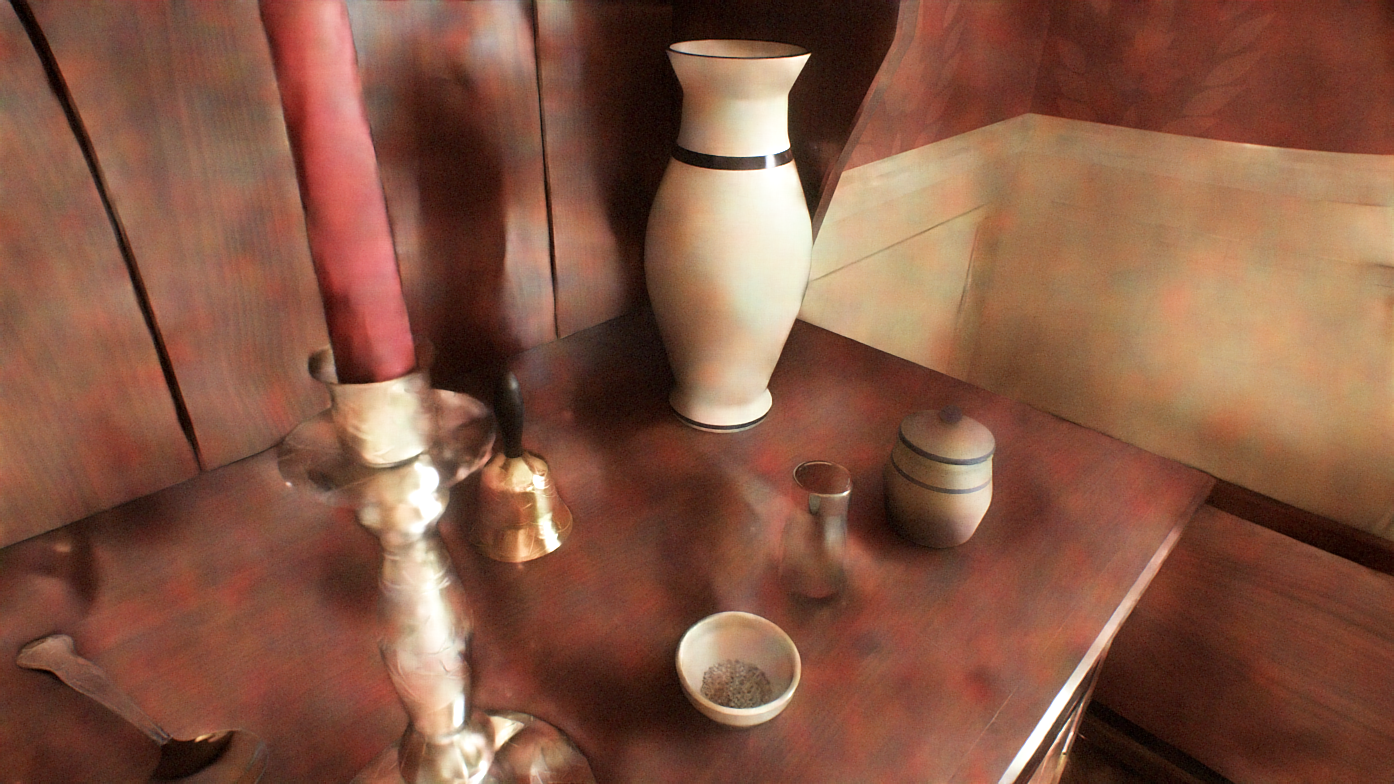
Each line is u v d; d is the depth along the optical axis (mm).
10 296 436
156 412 504
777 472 553
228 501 516
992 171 1365
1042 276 1454
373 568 464
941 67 1118
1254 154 1177
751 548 484
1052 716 390
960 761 364
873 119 1040
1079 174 1359
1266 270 1220
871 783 354
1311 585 1143
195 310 499
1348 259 1159
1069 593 459
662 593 450
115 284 465
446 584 257
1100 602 453
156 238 471
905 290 1290
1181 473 564
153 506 510
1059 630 434
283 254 525
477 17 564
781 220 512
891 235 1189
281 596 444
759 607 442
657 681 398
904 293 1291
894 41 561
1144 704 1383
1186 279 1300
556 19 610
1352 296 1169
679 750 365
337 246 196
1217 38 1174
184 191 472
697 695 359
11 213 425
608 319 763
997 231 1475
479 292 645
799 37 613
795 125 641
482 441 236
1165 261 1313
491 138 604
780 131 507
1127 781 1378
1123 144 1277
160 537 485
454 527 496
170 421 512
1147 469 567
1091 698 1513
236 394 536
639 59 681
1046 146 1368
